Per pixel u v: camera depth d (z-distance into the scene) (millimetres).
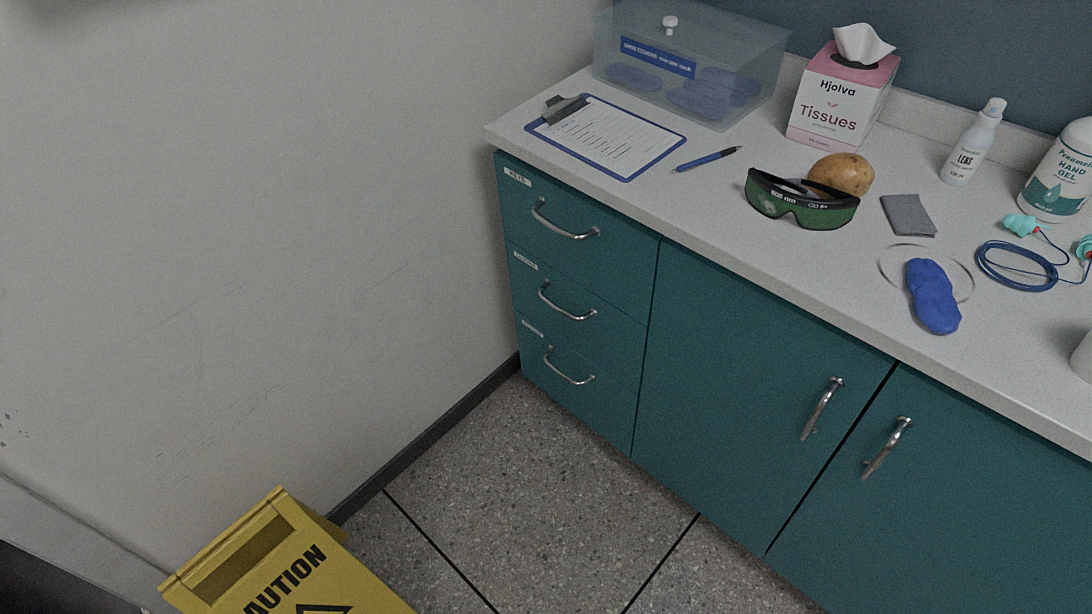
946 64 907
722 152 941
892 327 704
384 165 1035
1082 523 671
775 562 1237
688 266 893
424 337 1369
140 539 1041
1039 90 844
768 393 933
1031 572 766
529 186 1069
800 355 835
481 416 1676
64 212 708
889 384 753
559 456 1583
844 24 977
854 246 800
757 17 1073
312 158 922
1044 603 780
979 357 670
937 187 876
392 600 1176
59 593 1070
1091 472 628
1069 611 758
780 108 1040
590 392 1389
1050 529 707
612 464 1560
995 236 801
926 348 682
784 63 1055
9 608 936
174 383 937
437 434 1609
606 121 1029
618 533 1438
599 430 1481
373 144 995
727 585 1348
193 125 768
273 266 968
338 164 963
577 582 1367
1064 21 782
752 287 830
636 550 1409
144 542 1051
